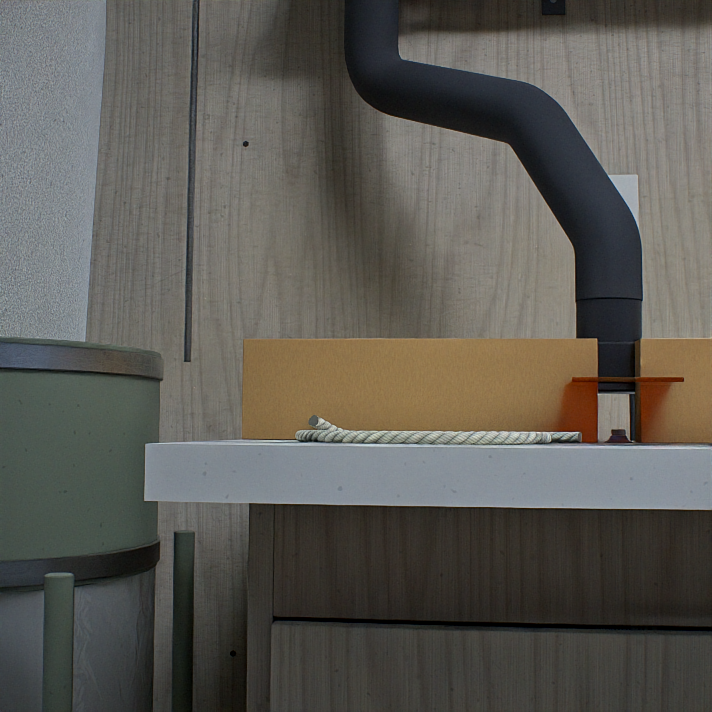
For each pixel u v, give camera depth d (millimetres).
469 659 690
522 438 733
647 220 1208
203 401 1253
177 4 1294
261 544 730
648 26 1224
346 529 724
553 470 632
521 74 1238
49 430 836
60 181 936
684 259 1200
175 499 658
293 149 1263
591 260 951
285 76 1271
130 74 1294
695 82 1213
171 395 1258
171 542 1246
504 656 688
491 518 713
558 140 983
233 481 654
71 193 949
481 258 1227
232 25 1283
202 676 1230
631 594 699
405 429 918
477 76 1057
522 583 708
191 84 1144
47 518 831
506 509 712
